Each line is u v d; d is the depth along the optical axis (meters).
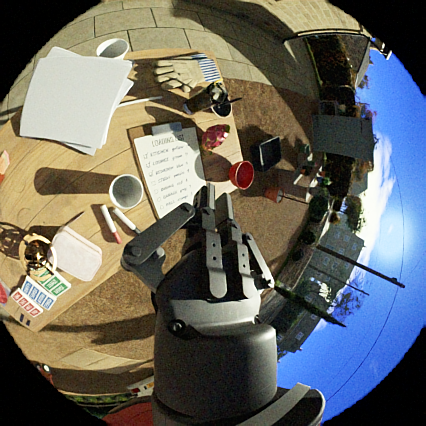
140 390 1.145
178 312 0.054
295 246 5.625
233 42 0.918
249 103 1.460
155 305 0.061
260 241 2.784
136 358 1.543
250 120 1.567
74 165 0.233
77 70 0.085
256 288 0.106
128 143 0.315
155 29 0.435
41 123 0.104
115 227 0.361
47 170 0.177
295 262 5.420
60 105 0.116
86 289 0.317
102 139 0.235
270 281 0.110
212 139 0.413
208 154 0.496
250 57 1.161
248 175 0.611
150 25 0.374
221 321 0.064
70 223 0.256
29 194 0.145
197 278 0.072
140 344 1.525
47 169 0.176
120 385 1.369
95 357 0.888
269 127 1.869
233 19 0.668
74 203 0.259
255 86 1.417
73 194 0.251
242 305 0.080
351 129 2.281
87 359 0.760
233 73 1.146
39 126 0.103
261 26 0.877
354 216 21.640
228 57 1.005
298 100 2.305
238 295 0.079
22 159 0.100
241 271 0.089
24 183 0.124
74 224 0.269
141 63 0.222
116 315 1.149
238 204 1.915
